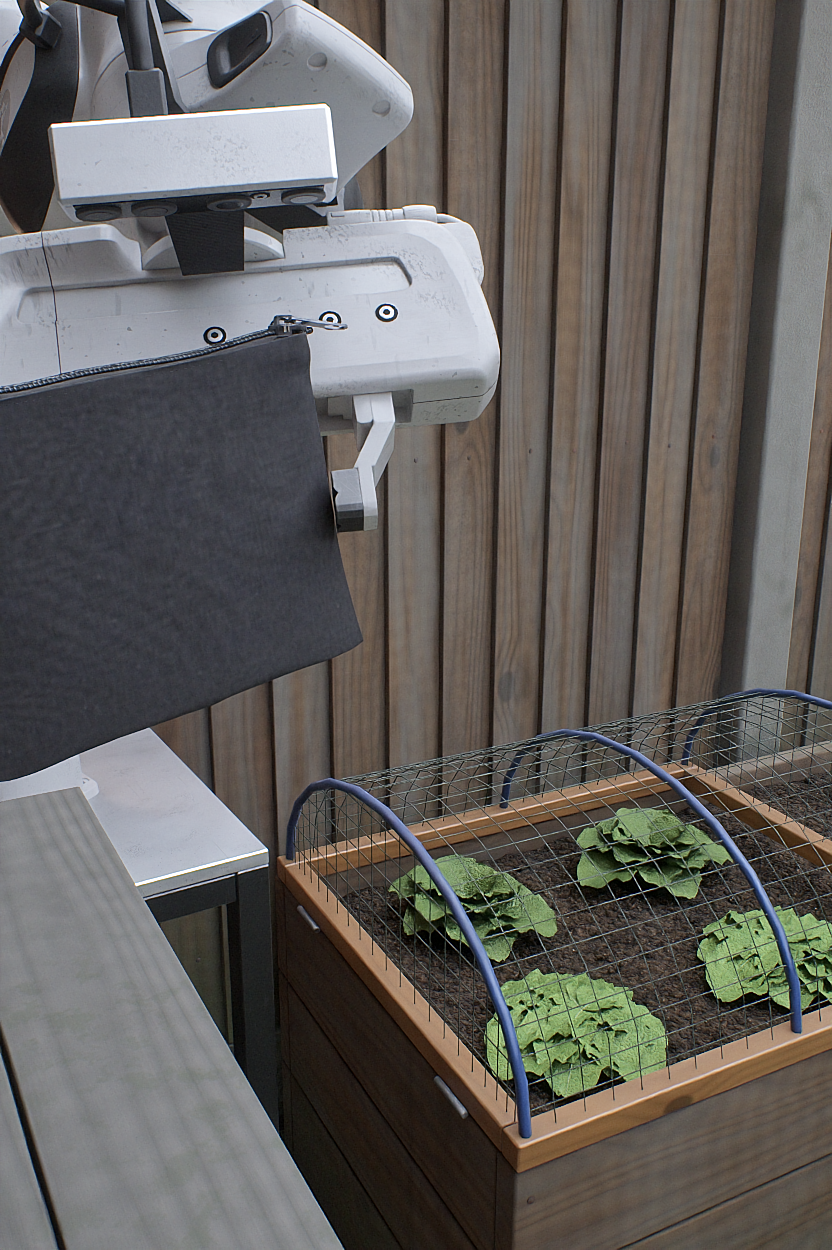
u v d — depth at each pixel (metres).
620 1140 1.151
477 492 1.693
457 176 1.545
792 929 1.489
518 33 1.532
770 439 1.869
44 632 0.380
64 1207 0.537
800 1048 1.238
